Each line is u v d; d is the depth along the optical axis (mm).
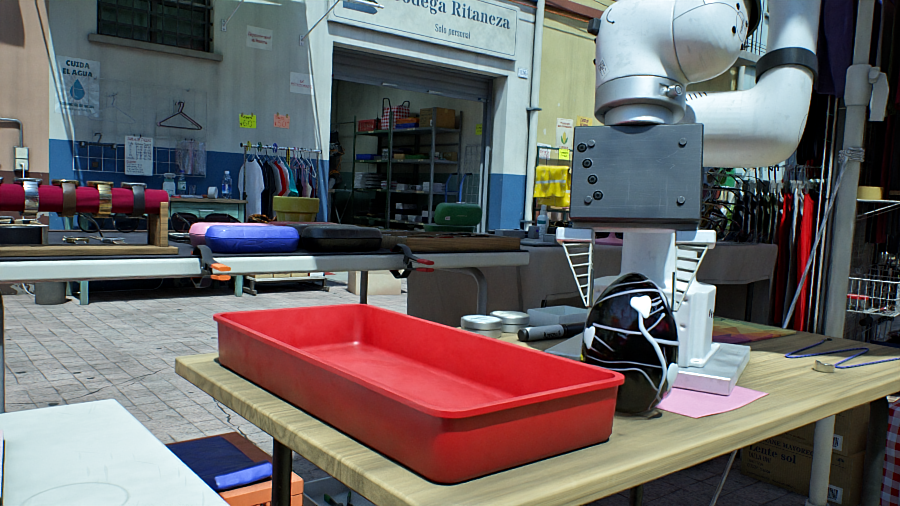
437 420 436
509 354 631
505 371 634
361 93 10672
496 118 8237
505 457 466
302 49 6463
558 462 491
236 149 6170
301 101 6508
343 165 11113
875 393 761
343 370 514
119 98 5543
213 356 745
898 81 2518
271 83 6310
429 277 2069
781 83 702
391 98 10070
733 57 585
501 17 7851
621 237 2284
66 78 5300
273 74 6313
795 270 2783
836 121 2696
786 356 877
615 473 482
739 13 583
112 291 5594
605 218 600
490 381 649
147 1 5626
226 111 6082
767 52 731
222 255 1198
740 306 2606
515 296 1789
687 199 582
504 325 952
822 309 2743
